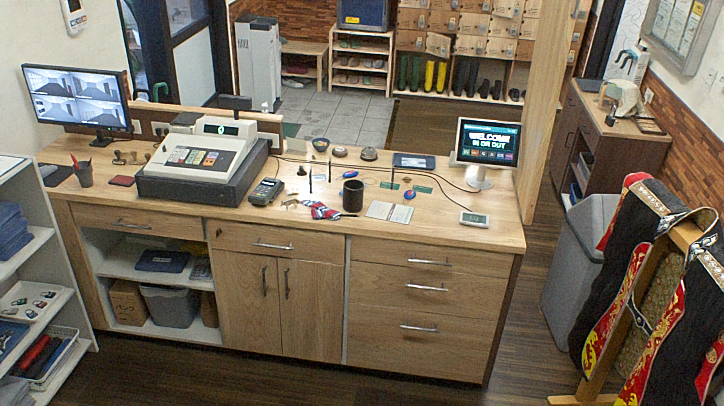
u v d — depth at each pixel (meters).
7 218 1.931
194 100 4.318
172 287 2.739
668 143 3.073
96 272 2.358
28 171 1.999
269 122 2.358
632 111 3.279
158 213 2.097
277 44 4.859
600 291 2.126
